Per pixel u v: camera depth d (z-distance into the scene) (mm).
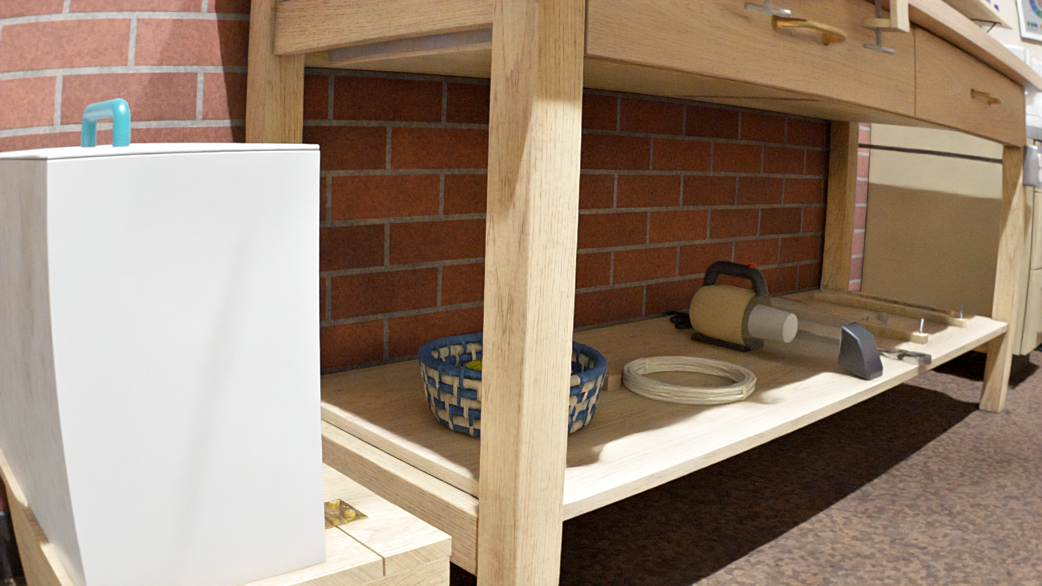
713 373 1383
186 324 594
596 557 1247
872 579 1151
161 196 566
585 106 1621
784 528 1341
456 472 952
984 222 2172
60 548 627
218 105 1154
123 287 557
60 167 512
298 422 668
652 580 1177
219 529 633
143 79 1072
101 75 1030
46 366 555
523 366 793
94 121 777
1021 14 2918
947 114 1396
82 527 556
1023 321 2104
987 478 1511
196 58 1118
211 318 606
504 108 777
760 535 1317
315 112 1258
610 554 1257
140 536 589
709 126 1883
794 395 1277
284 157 624
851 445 1732
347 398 1202
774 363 1468
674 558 1244
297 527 681
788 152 2119
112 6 1017
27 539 841
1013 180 1837
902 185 2362
